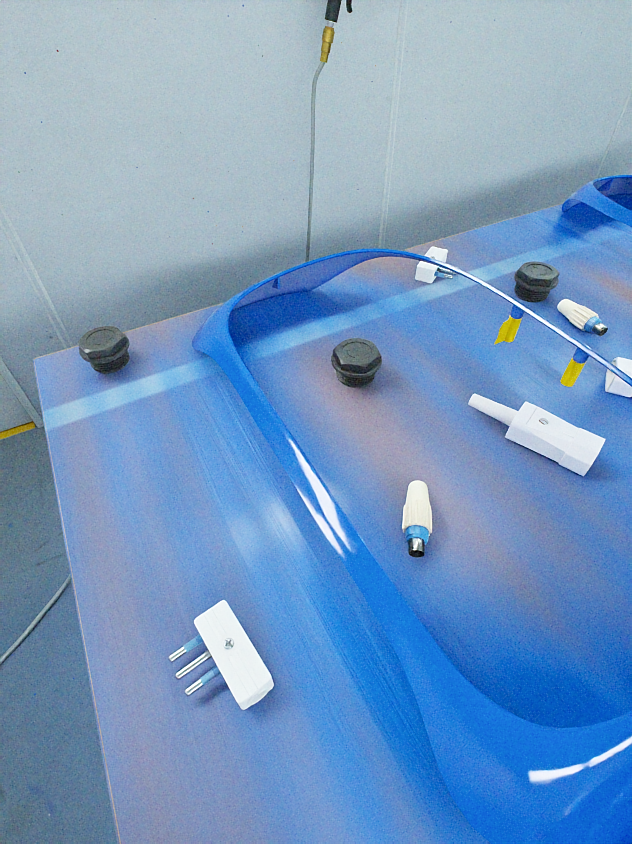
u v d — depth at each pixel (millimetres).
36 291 1138
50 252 1100
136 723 226
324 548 286
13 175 972
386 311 455
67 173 1014
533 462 328
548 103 1495
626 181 591
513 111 1452
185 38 957
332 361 375
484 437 344
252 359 410
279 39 1036
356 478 321
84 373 401
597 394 372
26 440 1359
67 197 1043
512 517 298
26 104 909
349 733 221
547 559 278
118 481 323
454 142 1425
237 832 198
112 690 235
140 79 967
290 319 449
